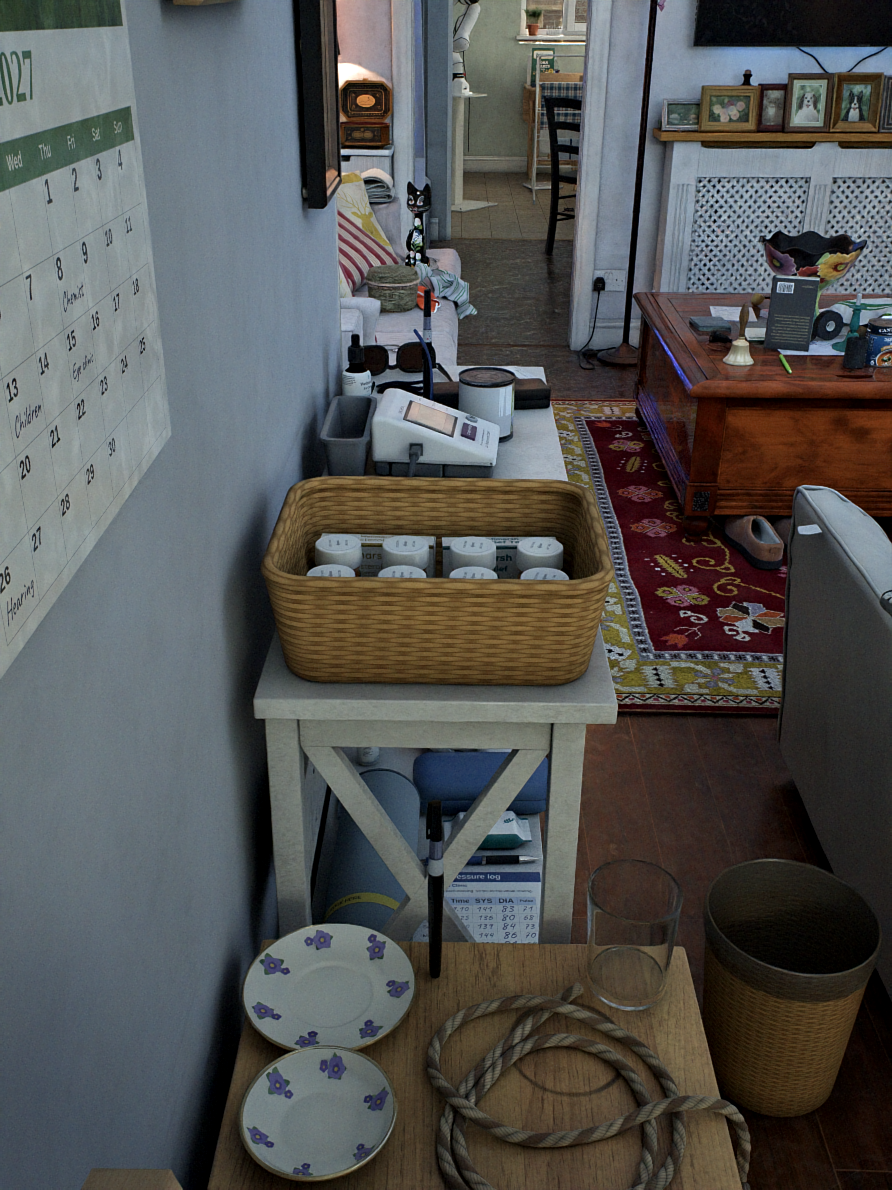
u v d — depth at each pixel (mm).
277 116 1190
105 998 641
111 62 603
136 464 654
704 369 3159
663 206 4812
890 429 3110
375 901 1197
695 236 4763
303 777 1043
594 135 4754
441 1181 817
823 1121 1579
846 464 3154
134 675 686
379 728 1003
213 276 890
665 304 3857
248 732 1068
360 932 1007
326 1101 867
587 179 4831
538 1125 858
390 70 4675
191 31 812
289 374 1293
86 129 563
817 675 1979
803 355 3295
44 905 542
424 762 1486
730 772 2292
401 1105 872
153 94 714
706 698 2522
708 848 2083
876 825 1716
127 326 634
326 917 1209
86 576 594
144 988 722
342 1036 914
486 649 957
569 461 3847
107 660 632
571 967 998
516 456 1490
